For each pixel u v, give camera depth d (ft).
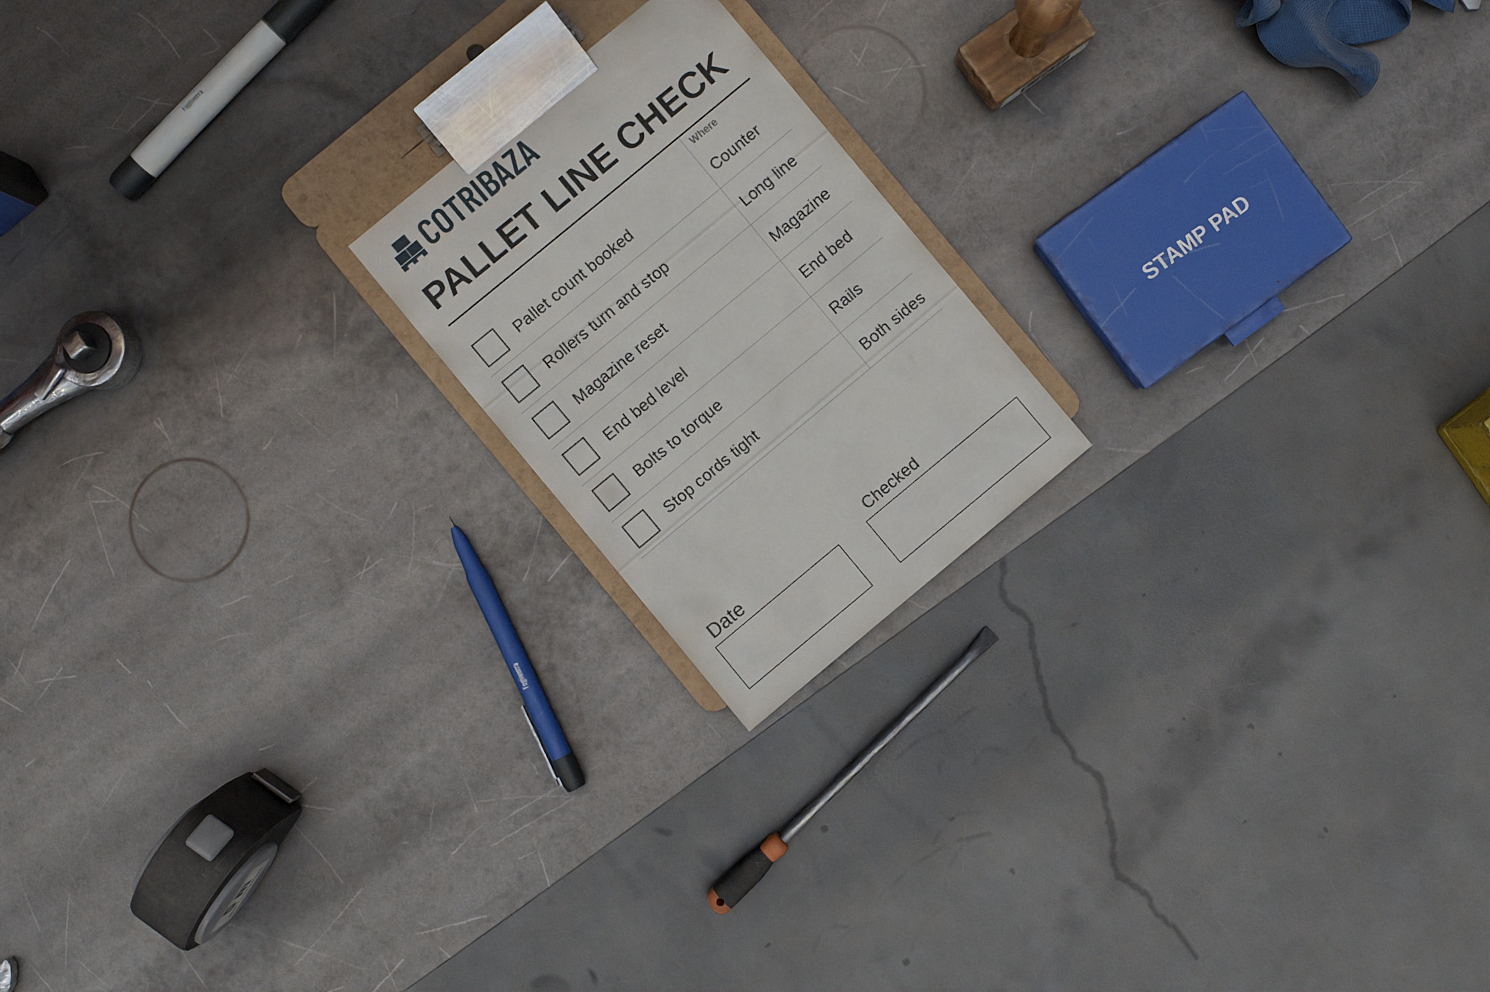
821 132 1.939
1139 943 4.660
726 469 1.920
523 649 1.907
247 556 1.929
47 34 1.959
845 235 1.933
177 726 1.920
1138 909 4.664
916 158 1.949
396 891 1.910
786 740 4.688
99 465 1.934
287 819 1.845
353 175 1.939
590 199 1.936
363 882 1.911
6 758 1.918
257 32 1.905
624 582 1.917
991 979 4.656
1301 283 1.941
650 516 1.918
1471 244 4.750
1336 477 4.720
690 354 1.927
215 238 1.946
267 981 1.906
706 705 1.910
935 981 4.656
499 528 1.930
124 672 1.923
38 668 1.923
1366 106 1.951
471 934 1.908
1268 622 4.701
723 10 1.946
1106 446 1.933
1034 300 1.941
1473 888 4.664
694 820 4.678
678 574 1.915
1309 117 1.950
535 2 1.948
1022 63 1.888
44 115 1.954
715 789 4.682
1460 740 4.684
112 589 1.927
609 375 1.926
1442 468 4.720
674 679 1.921
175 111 1.904
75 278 1.944
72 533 1.930
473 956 4.662
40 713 1.920
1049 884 4.668
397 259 1.933
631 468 1.921
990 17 1.957
